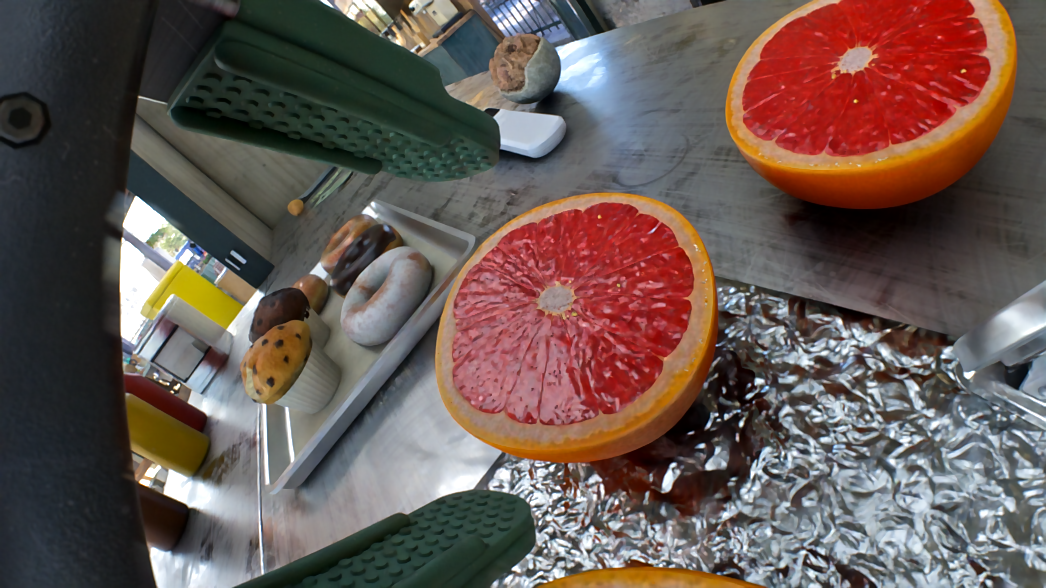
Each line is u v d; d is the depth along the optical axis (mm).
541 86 418
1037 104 99
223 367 678
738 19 295
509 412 129
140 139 958
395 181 647
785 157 127
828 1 137
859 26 121
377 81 69
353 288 347
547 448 115
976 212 105
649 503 132
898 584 70
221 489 367
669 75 309
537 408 125
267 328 360
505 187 368
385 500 215
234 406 498
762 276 157
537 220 181
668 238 138
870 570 77
